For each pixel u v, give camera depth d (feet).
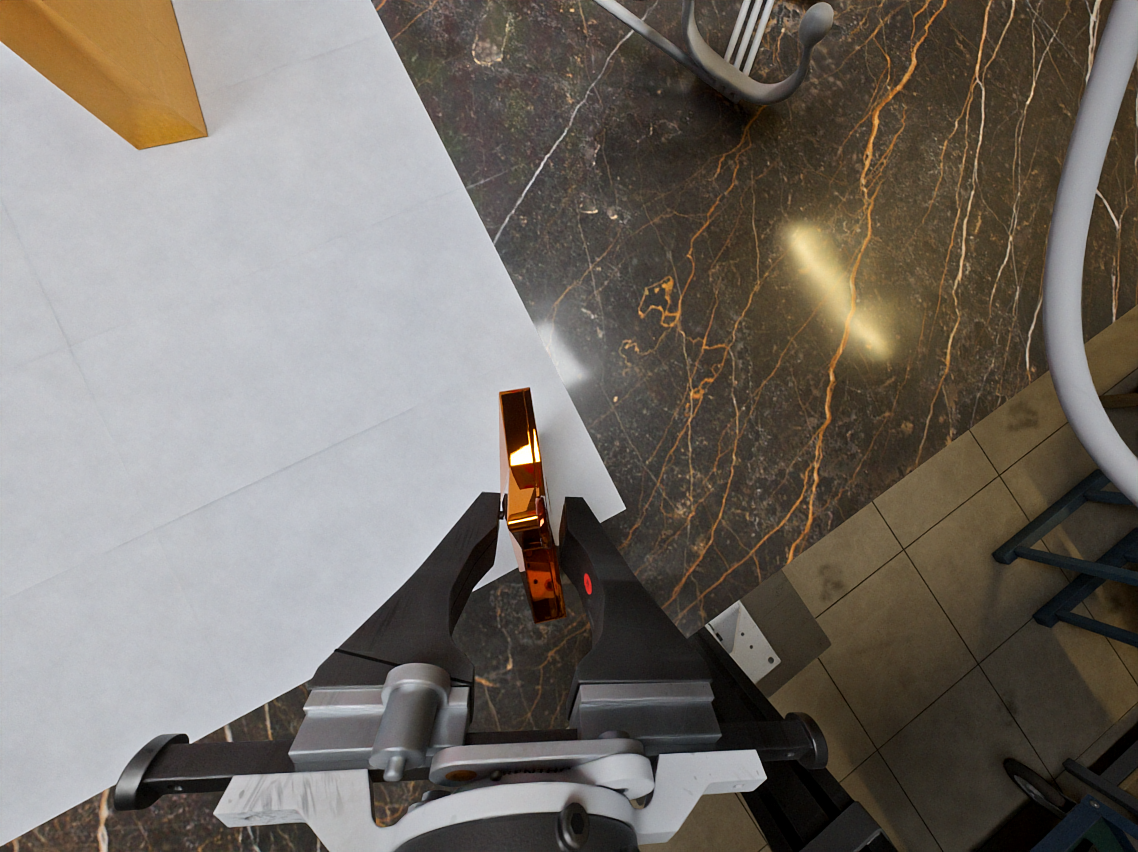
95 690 0.632
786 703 3.286
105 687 0.633
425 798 0.321
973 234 0.849
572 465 0.730
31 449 0.649
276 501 0.678
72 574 0.641
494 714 0.685
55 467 0.651
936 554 3.512
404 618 0.366
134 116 0.661
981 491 3.600
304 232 0.717
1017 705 3.474
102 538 0.649
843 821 0.714
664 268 0.777
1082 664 3.562
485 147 0.762
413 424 0.709
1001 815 3.385
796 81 0.724
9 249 0.669
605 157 0.784
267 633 0.661
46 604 0.634
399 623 0.361
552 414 0.734
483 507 0.513
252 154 0.719
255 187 0.715
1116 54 0.210
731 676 1.195
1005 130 0.877
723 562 0.743
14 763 0.614
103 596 0.643
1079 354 0.238
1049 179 0.878
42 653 0.629
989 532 3.576
